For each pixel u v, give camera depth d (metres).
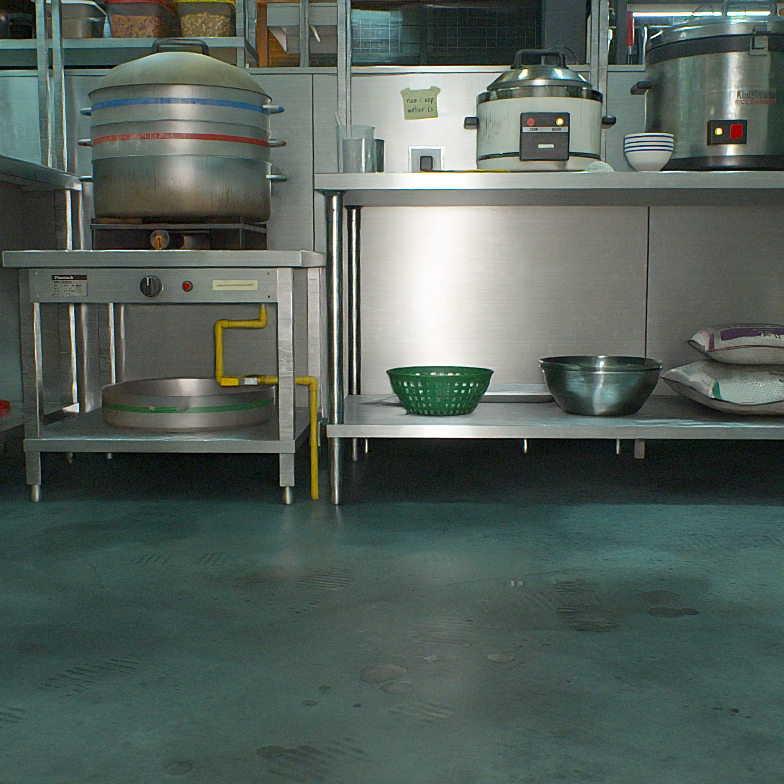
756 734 1.372
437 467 3.213
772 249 3.275
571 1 3.679
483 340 3.338
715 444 3.626
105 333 3.305
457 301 3.328
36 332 2.691
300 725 1.401
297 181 3.306
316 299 3.269
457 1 6.082
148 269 2.634
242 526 2.481
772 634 1.746
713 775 1.261
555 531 2.432
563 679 1.557
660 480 3.013
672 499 2.766
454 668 1.600
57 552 2.255
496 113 2.823
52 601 1.923
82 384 3.401
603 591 1.980
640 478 3.042
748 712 1.440
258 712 1.442
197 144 2.732
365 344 3.353
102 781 1.248
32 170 2.916
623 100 3.243
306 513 2.612
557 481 3.001
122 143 2.745
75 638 1.730
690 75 2.713
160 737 1.365
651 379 2.792
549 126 2.756
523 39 13.086
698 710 1.447
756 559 2.196
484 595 1.957
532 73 2.805
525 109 2.777
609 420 2.747
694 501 2.742
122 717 1.426
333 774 1.265
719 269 3.287
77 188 3.282
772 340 2.737
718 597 1.943
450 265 3.317
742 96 2.663
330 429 2.680
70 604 1.906
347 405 3.050
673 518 2.556
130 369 3.390
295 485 2.949
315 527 2.471
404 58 8.491
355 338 3.279
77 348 3.389
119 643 1.707
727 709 1.450
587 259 3.299
